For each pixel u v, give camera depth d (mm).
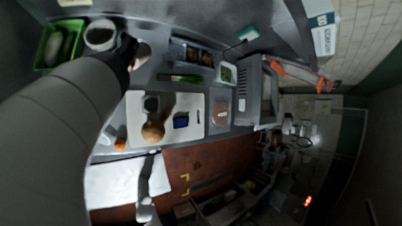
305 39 138
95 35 261
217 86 687
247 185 2204
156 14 333
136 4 254
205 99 649
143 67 445
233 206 1489
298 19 99
